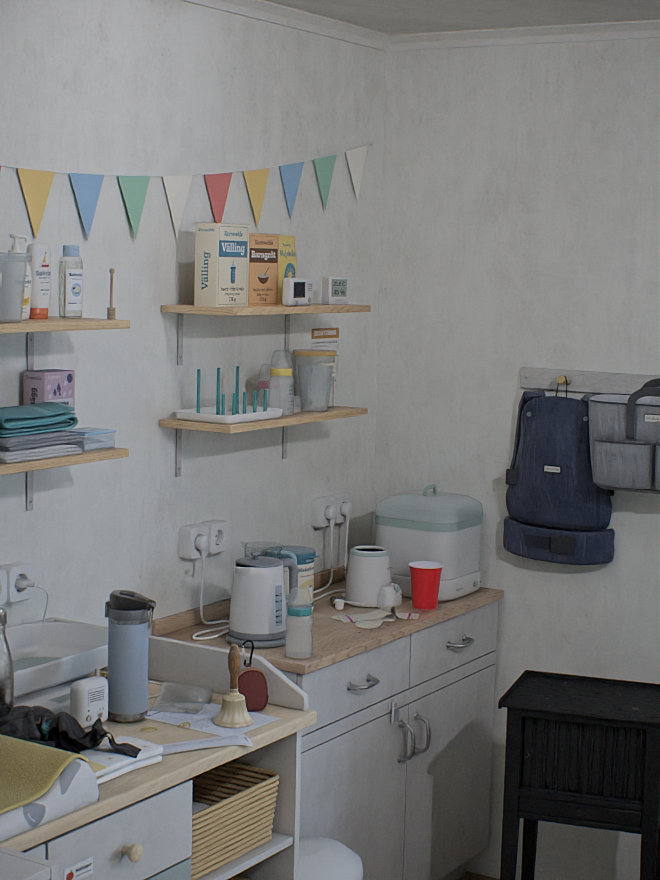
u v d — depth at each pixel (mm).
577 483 4339
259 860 3140
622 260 4302
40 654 3403
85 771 2619
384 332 4719
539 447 4379
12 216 3366
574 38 4306
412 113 4606
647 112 4228
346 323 4571
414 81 4594
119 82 3627
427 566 4338
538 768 3835
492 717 4592
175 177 3823
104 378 3670
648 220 4252
